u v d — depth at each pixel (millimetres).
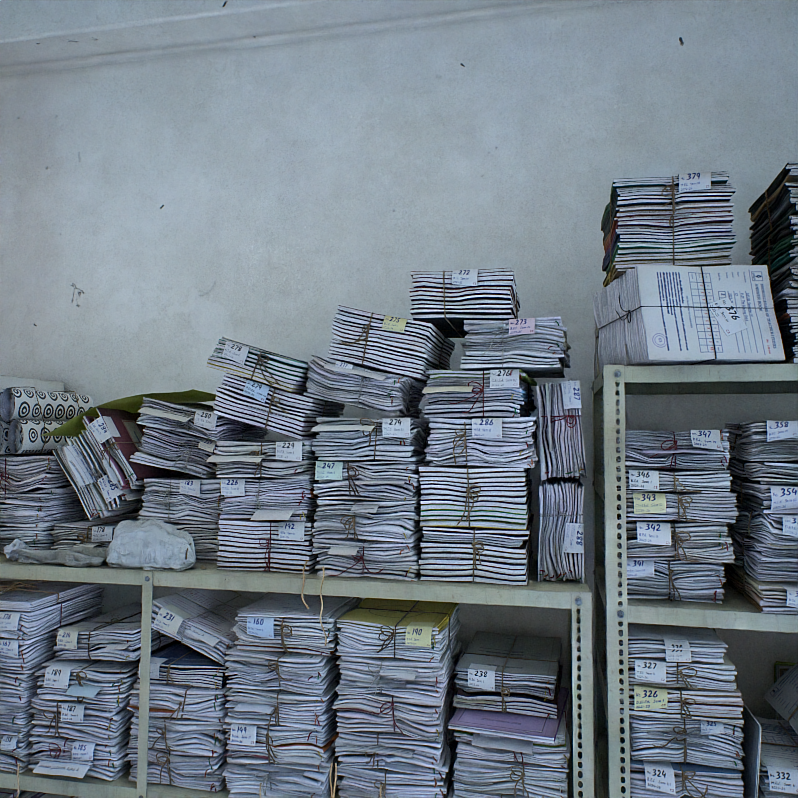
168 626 1691
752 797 1393
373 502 1595
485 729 1459
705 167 1920
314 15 2095
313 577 1593
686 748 1423
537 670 1558
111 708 1683
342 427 1593
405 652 1539
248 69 2229
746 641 1836
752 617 1379
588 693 1434
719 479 1421
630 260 1526
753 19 1915
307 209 2162
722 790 1393
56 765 1675
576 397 1556
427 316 1621
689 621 1403
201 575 1631
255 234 2194
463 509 1553
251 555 1659
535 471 1974
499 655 1670
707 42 1937
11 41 2250
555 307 1986
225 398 1702
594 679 1911
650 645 1430
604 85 1990
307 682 1585
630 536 1458
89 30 2187
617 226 1532
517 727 1466
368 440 1659
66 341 2318
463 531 1547
